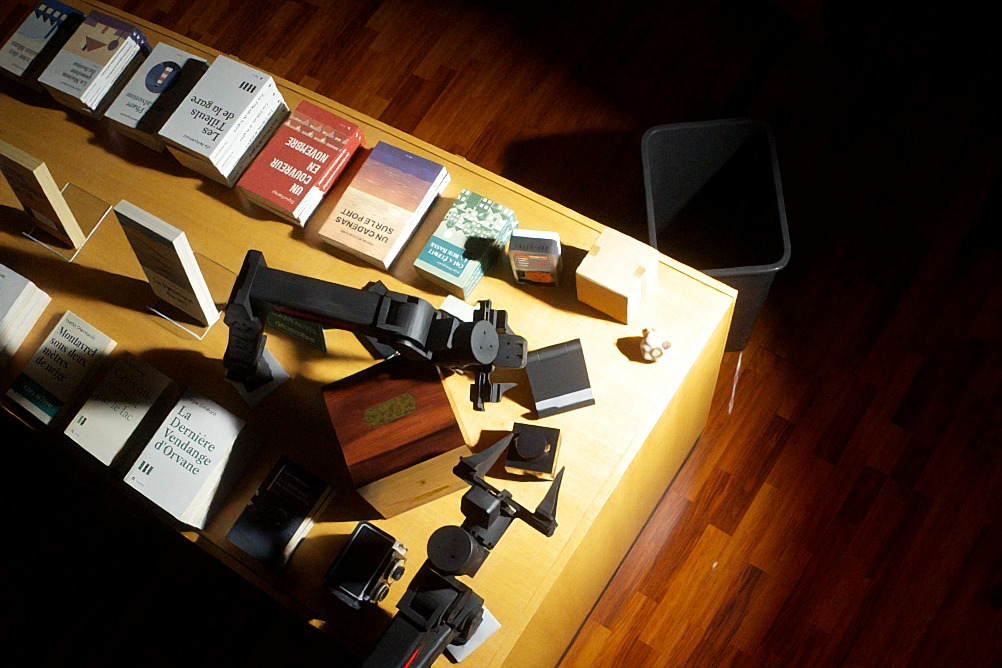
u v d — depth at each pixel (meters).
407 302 1.265
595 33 2.710
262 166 1.751
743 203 2.286
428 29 2.814
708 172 2.184
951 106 2.467
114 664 2.487
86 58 1.878
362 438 1.433
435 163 1.709
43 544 2.610
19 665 2.535
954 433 2.259
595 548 1.740
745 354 2.397
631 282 1.522
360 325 1.271
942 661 2.141
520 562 1.549
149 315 1.787
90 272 1.837
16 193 1.795
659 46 2.662
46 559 2.597
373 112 2.770
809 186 2.479
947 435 2.261
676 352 1.590
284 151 1.751
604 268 1.534
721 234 2.444
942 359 2.307
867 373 2.332
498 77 2.727
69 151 1.926
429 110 2.738
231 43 2.935
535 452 1.515
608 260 1.537
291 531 1.584
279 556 1.578
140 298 1.801
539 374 1.554
